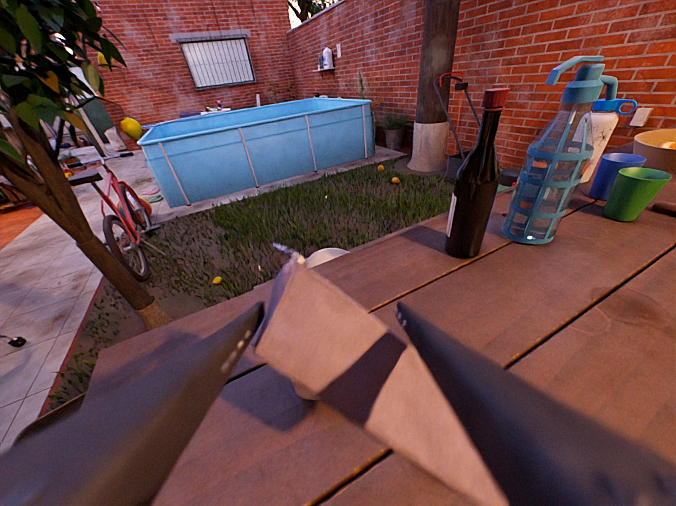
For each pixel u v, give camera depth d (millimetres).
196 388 68
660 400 294
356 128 3556
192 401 66
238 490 269
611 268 468
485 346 371
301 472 275
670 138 865
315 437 300
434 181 2692
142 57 5851
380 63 4091
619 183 557
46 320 1630
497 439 54
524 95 2482
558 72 391
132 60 5803
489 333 387
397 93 3981
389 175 3018
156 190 3571
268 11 6457
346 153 3658
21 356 1411
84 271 2062
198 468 288
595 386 313
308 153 3411
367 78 4505
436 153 2992
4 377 1310
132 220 2047
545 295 434
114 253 1535
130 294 1305
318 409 325
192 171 2906
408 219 2108
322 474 272
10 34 631
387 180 2864
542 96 2358
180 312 1557
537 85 2363
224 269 1874
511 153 2772
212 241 2236
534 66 2335
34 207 3579
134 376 392
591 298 419
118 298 1731
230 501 262
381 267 541
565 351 352
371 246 608
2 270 2219
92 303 1726
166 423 56
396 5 3446
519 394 60
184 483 278
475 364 73
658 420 279
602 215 611
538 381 324
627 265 470
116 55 887
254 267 1839
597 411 292
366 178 3100
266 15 6476
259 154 3143
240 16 6265
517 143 2684
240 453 295
